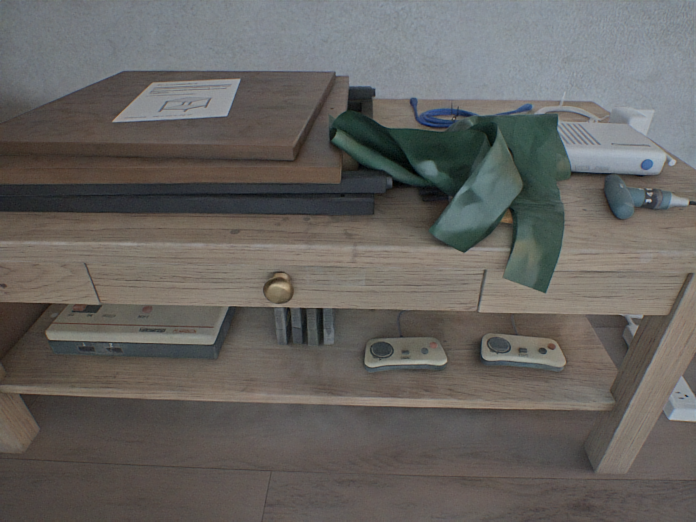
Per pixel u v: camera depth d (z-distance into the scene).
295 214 0.517
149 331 0.715
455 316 0.821
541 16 0.867
